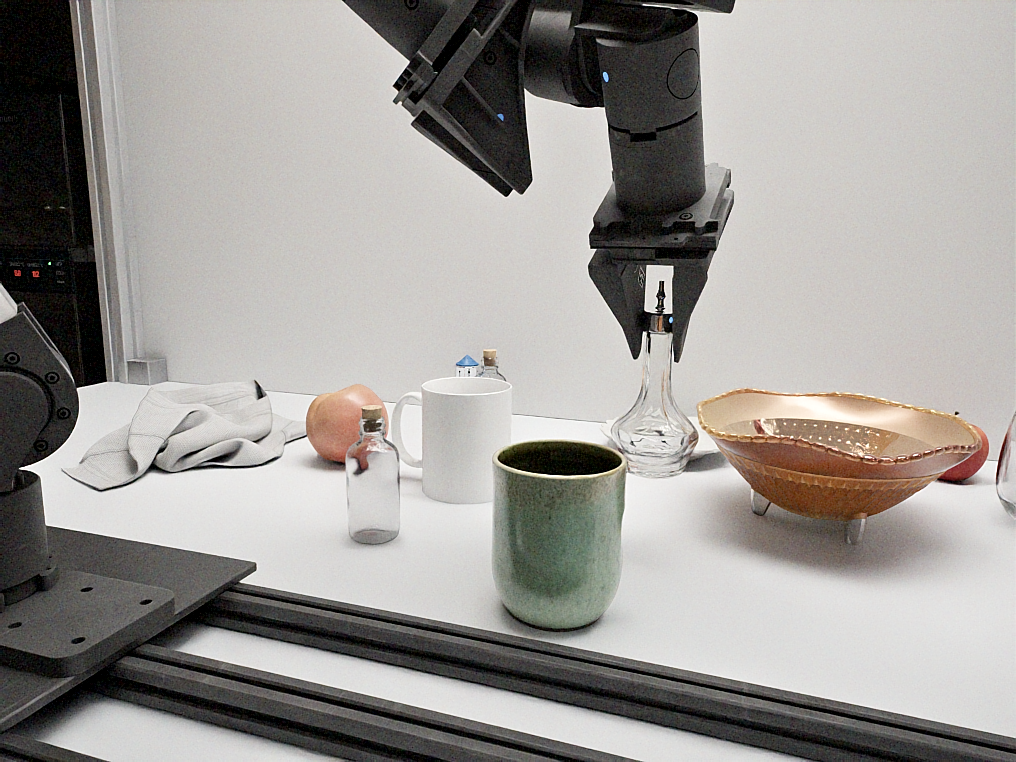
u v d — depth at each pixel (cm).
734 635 44.2
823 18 78.3
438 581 50.4
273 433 83.6
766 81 81.1
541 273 93.1
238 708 35.3
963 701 38.5
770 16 79.9
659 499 66.8
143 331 115.4
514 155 47.5
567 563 42.2
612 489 42.5
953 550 57.0
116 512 62.0
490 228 94.2
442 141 50.0
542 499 41.7
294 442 83.1
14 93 351.7
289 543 56.2
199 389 84.7
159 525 59.4
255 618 43.6
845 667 41.2
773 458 54.1
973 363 79.4
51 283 310.2
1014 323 77.5
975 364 79.3
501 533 43.9
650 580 51.0
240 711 35.3
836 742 33.6
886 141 78.4
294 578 50.6
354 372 104.5
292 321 106.4
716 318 87.1
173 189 109.1
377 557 54.0
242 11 100.3
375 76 95.7
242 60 101.6
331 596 48.2
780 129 81.4
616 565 44.1
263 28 99.7
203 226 108.5
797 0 78.8
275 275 106.0
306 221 102.8
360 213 99.8
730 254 85.4
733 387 87.8
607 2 44.6
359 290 102.0
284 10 98.3
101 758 33.4
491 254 94.8
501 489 43.4
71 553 47.9
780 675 40.3
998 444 80.0
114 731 35.2
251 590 44.5
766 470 55.9
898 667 41.3
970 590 50.6
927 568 53.8
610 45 42.1
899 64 76.9
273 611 42.6
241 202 105.7
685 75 42.5
